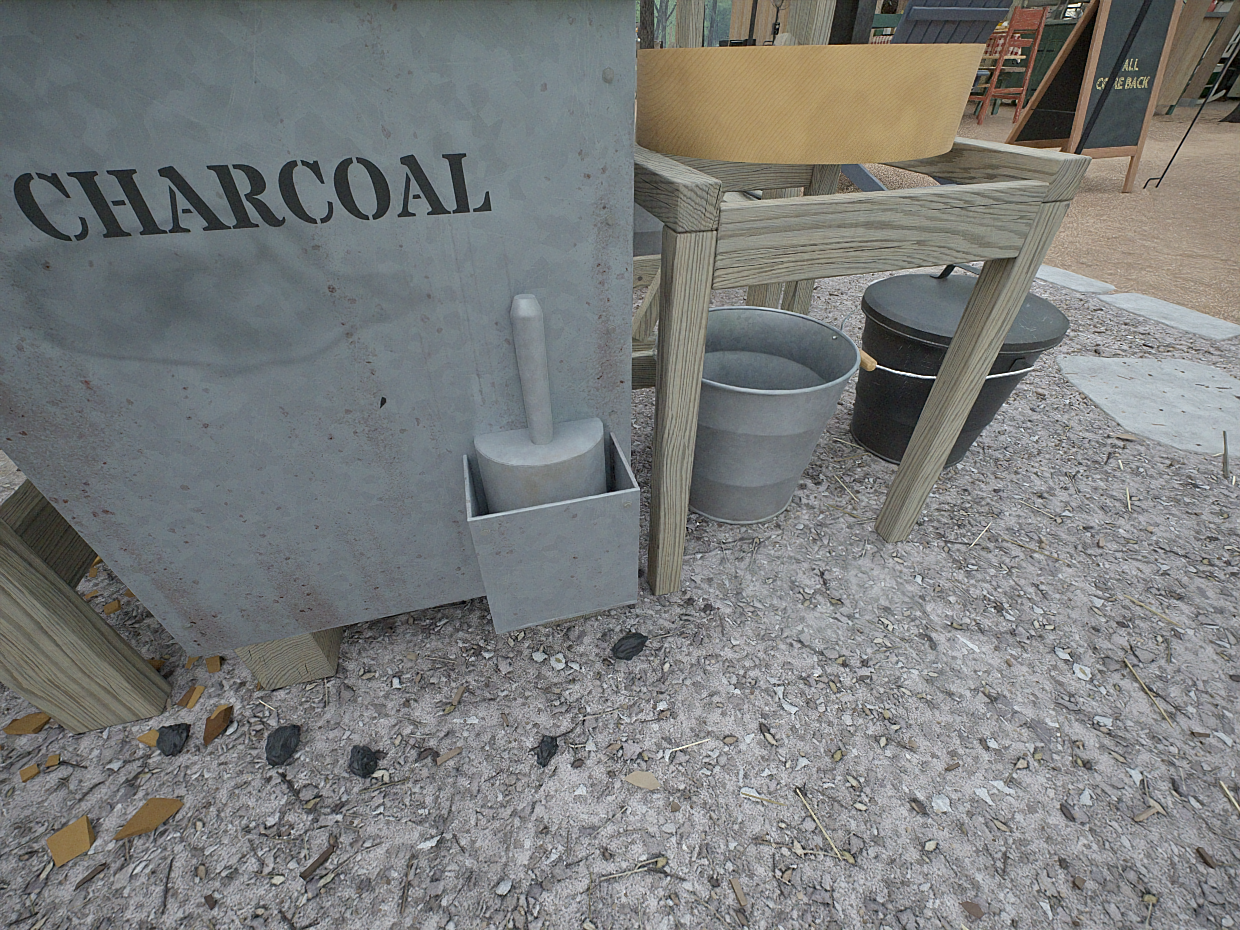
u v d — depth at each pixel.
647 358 0.962
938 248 0.513
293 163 0.337
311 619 0.582
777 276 0.487
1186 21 5.228
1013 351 0.762
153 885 0.487
